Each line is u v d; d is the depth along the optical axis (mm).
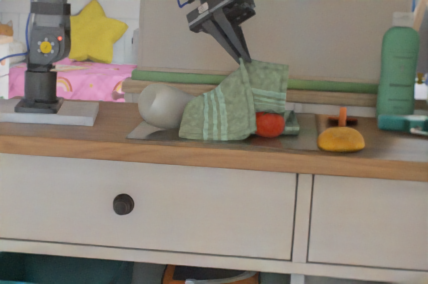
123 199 1741
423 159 1681
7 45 4693
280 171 1691
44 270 2237
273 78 1850
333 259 1738
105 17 5537
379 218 1716
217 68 2261
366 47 2211
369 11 2197
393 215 1712
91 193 1772
